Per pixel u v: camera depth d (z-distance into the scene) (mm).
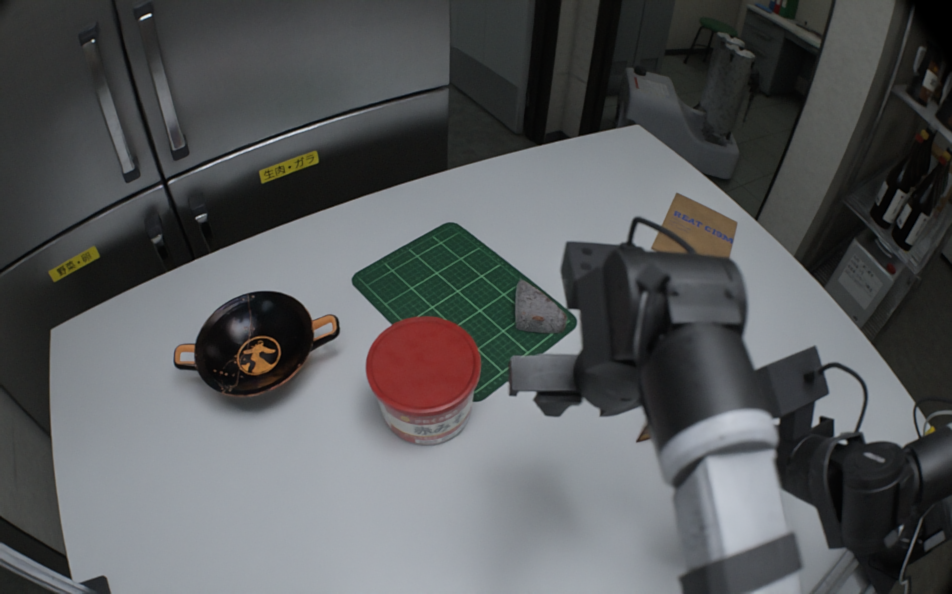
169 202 847
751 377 204
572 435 667
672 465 204
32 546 739
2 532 656
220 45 689
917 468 244
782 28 2724
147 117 702
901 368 1654
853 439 328
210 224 885
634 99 2174
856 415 673
